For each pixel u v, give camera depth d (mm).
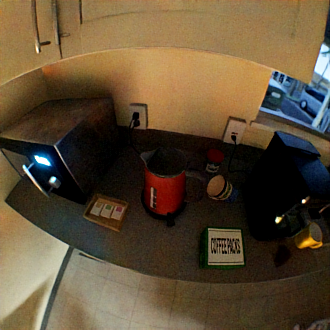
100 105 485
